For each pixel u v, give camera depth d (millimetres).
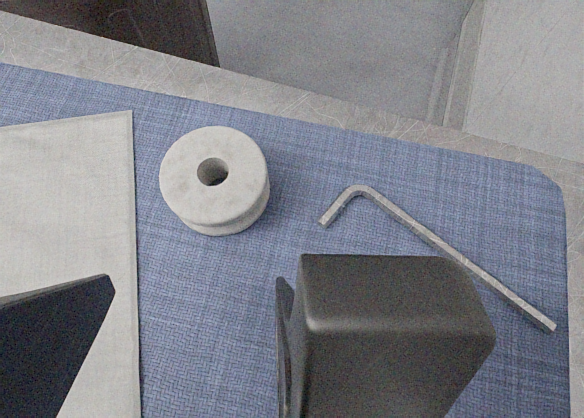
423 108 1294
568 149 452
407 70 1344
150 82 240
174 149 194
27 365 106
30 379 107
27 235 203
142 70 243
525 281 203
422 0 1451
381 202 209
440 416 51
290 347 65
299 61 1346
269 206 213
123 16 690
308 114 235
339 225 211
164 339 189
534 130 550
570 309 201
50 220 206
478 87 882
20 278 196
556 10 590
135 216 209
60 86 236
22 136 222
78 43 249
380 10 1430
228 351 188
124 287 196
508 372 188
